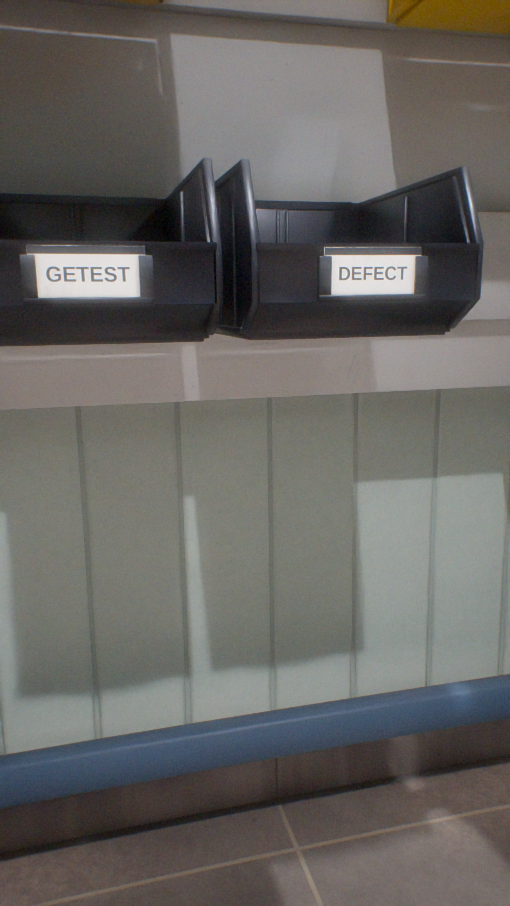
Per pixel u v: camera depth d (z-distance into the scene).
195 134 0.581
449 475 0.810
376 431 0.777
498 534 0.842
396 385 0.668
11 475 0.689
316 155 0.609
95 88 0.556
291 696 0.814
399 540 0.810
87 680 0.748
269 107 0.591
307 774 0.830
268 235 0.591
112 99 0.561
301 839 0.762
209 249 0.398
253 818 0.794
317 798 0.824
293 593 0.789
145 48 0.560
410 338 0.663
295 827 0.780
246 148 0.593
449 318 0.470
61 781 0.650
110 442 0.706
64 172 0.562
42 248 0.374
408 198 0.518
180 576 0.753
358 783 0.849
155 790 0.784
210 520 0.749
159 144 0.576
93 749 0.658
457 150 0.639
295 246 0.408
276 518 0.767
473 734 0.878
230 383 0.628
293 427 0.752
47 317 0.397
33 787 0.644
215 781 0.801
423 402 0.784
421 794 0.829
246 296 0.434
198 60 0.571
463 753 0.880
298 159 0.605
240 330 0.442
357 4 0.579
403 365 0.666
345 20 0.580
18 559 0.706
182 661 0.772
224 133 0.586
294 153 0.604
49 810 0.757
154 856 0.743
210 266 0.400
